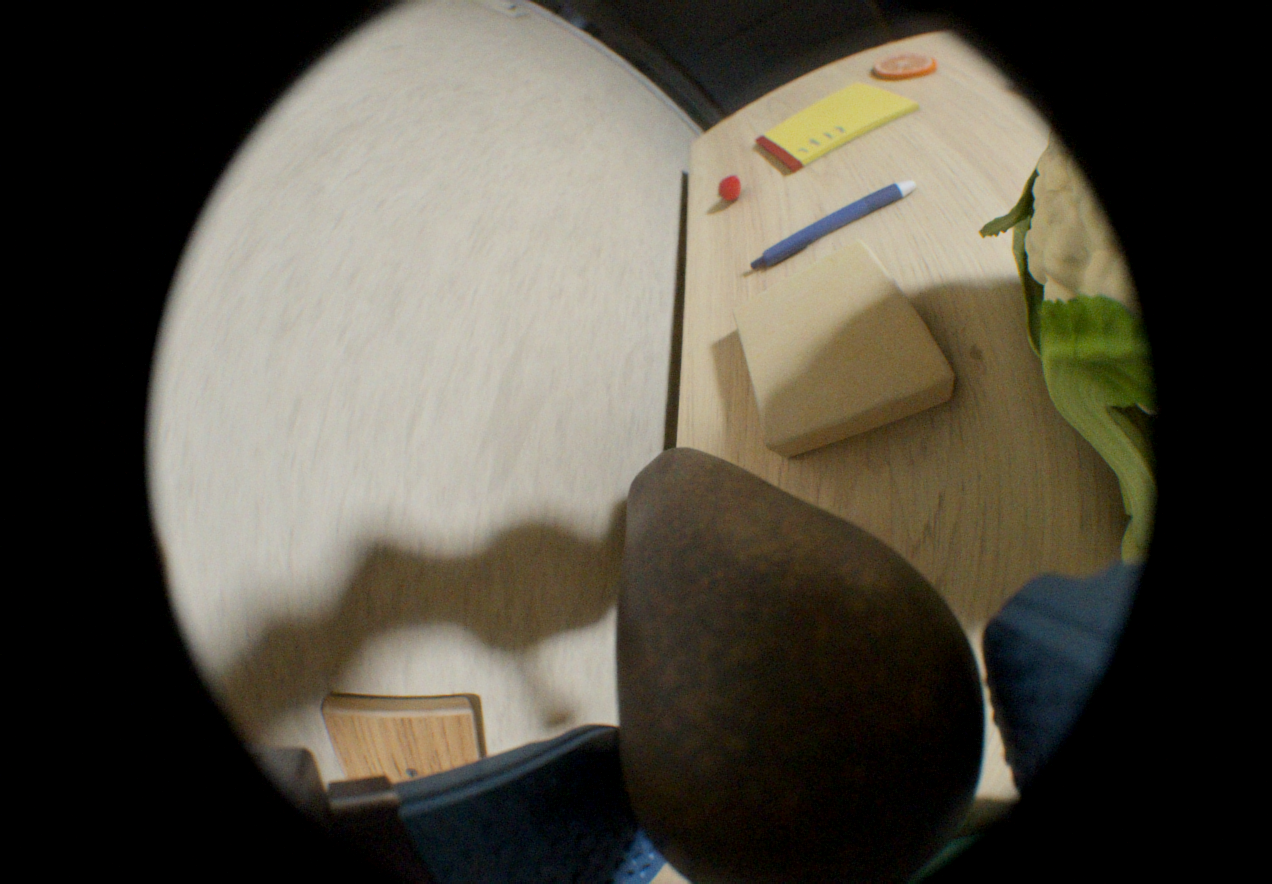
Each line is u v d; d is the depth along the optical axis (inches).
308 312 3.28
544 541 7.21
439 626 4.94
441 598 5.13
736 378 7.31
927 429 3.88
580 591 7.73
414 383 5.26
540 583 6.94
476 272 6.32
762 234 7.51
